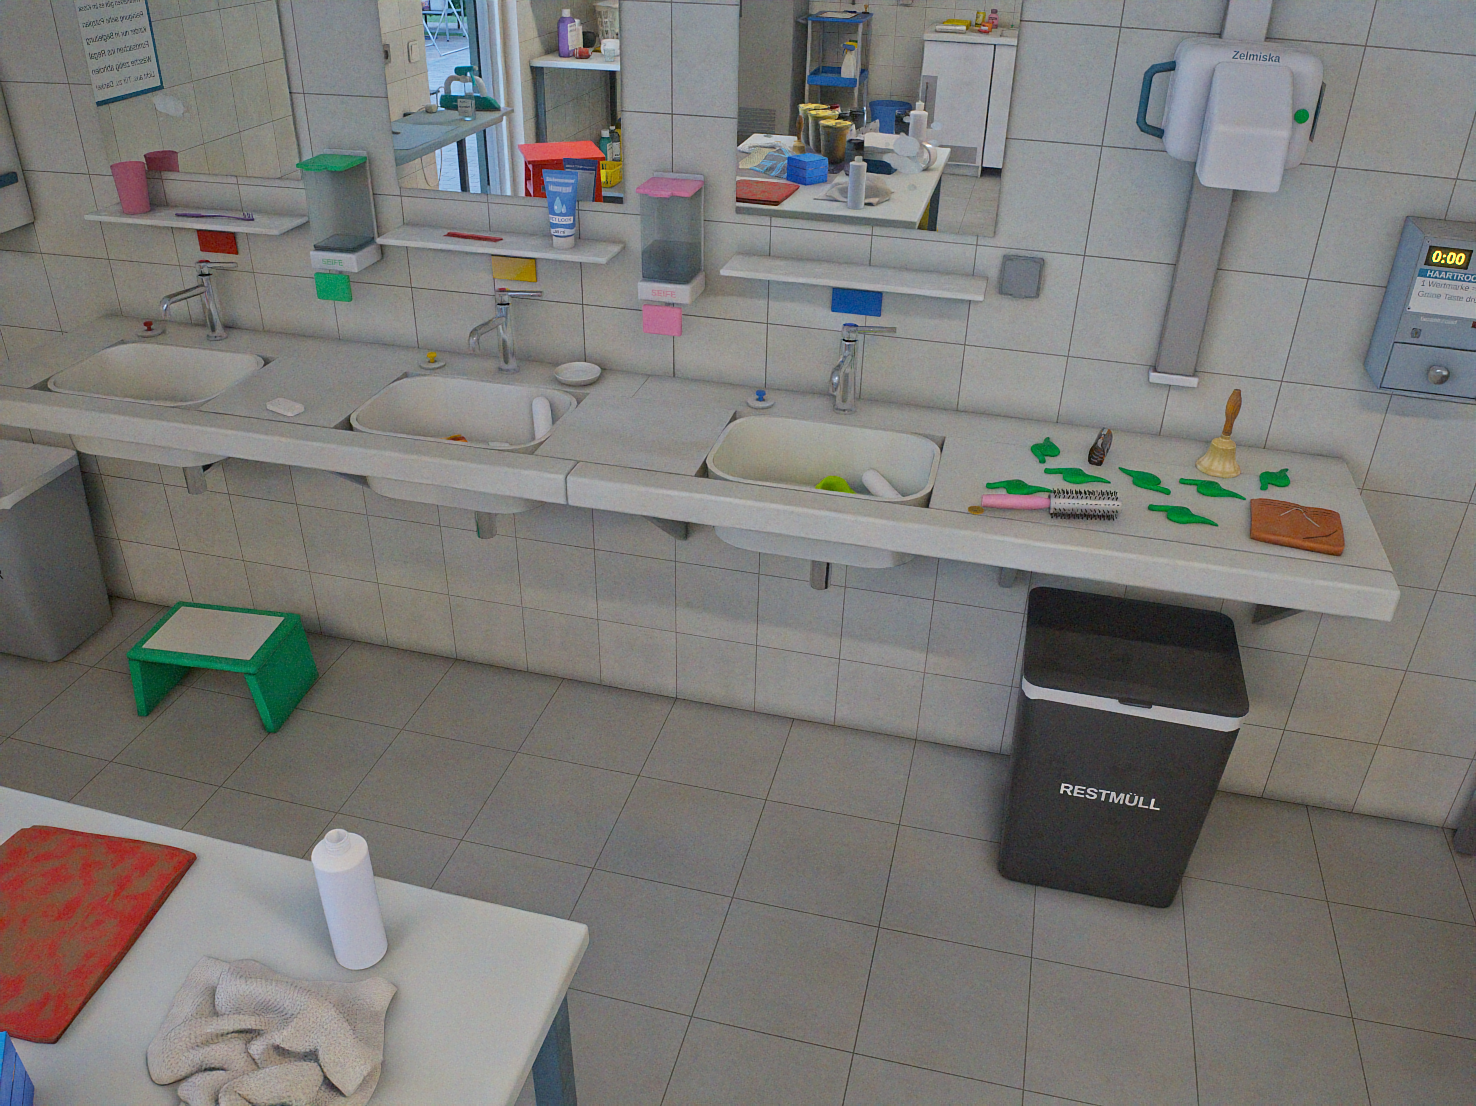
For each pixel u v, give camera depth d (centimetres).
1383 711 247.5
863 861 247.5
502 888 238.9
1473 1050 207.3
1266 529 194.3
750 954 225.7
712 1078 202.1
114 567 322.7
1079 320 223.2
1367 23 186.8
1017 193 214.6
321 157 240.2
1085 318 222.7
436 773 268.4
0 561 284.4
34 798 135.8
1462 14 182.6
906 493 232.2
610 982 219.3
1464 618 232.7
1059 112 205.9
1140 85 200.4
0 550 282.2
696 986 219.0
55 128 258.1
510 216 241.8
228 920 121.1
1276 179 175.0
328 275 244.5
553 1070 127.5
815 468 235.9
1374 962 225.0
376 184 245.6
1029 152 210.5
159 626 283.4
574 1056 205.3
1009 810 234.5
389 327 262.1
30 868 124.4
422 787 264.3
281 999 107.0
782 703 286.9
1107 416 231.1
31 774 264.0
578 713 288.4
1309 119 179.1
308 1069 101.6
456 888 238.6
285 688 283.5
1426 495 222.5
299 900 123.8
